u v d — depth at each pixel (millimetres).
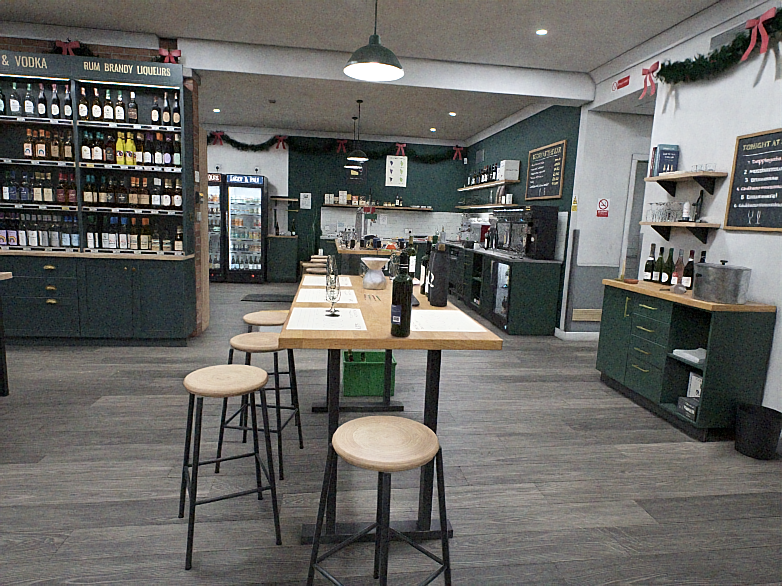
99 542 1941
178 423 3046
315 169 9570
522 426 3226
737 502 2429
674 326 3351
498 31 4119
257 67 4720
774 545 2106
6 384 3357
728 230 3410
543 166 6348
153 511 2154
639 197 7333
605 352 4106
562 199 5833
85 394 3446
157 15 4094
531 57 4727
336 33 4324
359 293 2664
